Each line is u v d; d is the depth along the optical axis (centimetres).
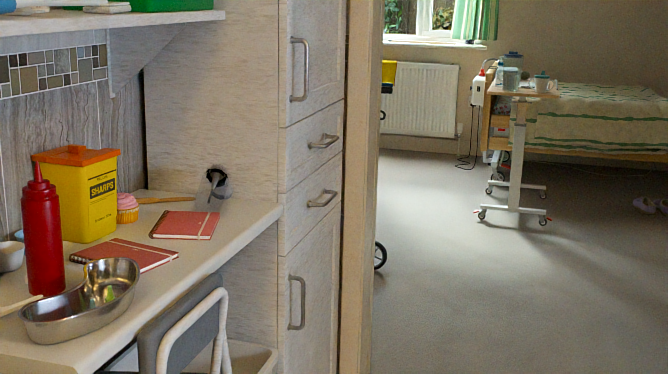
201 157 169.1
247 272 173.1
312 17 175.2
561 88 545.2
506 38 587.6
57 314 103.4
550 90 428.5
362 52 204.8
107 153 137.5
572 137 484.2
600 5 562.9
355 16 202.9
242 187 168.1
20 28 95.6
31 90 133.6
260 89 161.1
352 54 205.7
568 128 482.9
